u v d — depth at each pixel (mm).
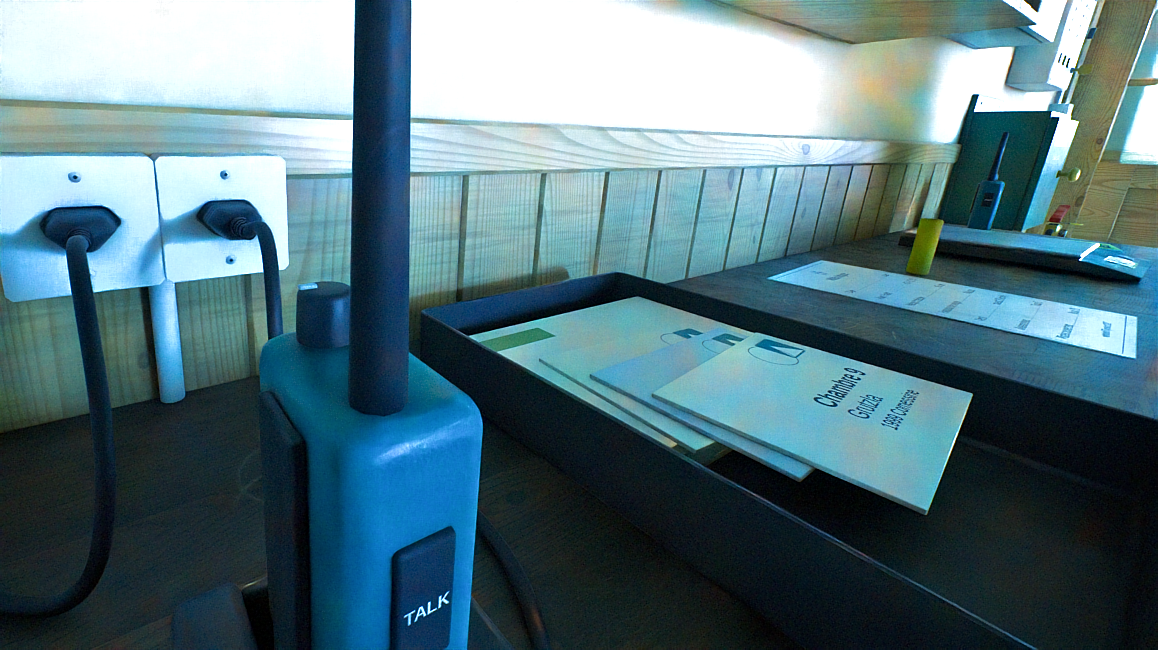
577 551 226
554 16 458
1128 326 536
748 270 731
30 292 257
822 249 892
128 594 199
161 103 308
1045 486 274
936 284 680
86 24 280
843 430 254
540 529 238
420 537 95
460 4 403
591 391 302
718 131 645
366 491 86
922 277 719
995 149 1162
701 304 444
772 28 657
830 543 172
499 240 480
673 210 625
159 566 212
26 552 217
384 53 77
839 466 226
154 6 295
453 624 107
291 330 386
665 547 228
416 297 443
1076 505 260
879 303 594
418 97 402
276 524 112
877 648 164
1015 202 1145
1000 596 206
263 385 123
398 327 89
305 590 105
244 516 241
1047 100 1631
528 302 449
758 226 755
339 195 381
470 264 467
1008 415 298
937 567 219
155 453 285
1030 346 477
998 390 300
